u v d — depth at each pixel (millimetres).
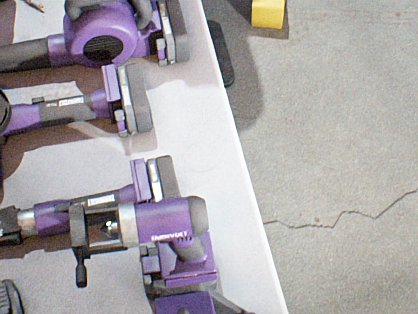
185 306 1009
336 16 2736
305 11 2746
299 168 2335
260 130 2419
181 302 1019
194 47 1670
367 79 2562
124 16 1557
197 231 1165
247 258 1361
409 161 2362
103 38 1551
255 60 2598
